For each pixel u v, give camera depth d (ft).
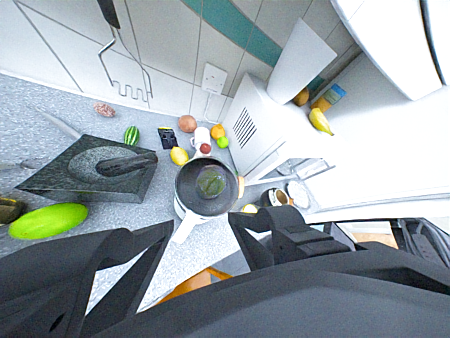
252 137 1.376
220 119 2.086
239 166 1.637
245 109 1.458
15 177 0.914
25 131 1.045
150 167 1.047
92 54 1.153
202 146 1.237
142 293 0.227
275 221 0.197
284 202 1.395
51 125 1.117
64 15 1.017
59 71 1.212
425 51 0.935
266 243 4.605
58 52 1.132
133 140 1.227
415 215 1.561
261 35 1.325
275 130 1.101
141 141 1.350
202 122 1.968
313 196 2.322
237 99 1.591
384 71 0.950
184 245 1.052
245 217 0.290
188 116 1.534
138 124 1.440
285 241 0.171
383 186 1.679
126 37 1.108
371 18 0.634
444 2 0.709
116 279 0.840
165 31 1.121
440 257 1.983
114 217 0.962
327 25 1.485
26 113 1.105
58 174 0.785
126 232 0.180
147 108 1.589
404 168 1.571
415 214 1.558
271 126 1.138
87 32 1.071
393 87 1.624
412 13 0.697
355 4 0.568
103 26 1.058
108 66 1.218
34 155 0.991
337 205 2.042
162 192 1.180
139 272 0.238
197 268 1.018
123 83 1.331
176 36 1.155
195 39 1.198
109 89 1.352
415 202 1.550
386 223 6.315
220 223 1.277
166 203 1.148
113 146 0.973
